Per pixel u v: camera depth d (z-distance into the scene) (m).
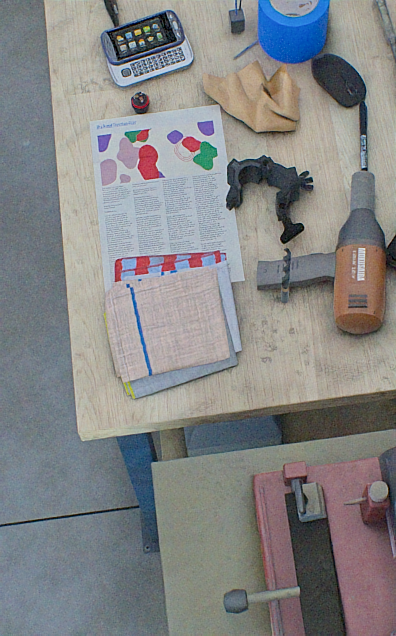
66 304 2.668
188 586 1.502
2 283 2.694
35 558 2.447
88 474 2.513
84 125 1.796
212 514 1.537
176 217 1.730
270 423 2.164
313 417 2.337
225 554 1.516
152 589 2.415
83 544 2.455
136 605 2.403
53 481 2.510
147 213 1.734
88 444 2.539
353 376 1.625
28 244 2.730
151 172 1.760
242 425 2.158
